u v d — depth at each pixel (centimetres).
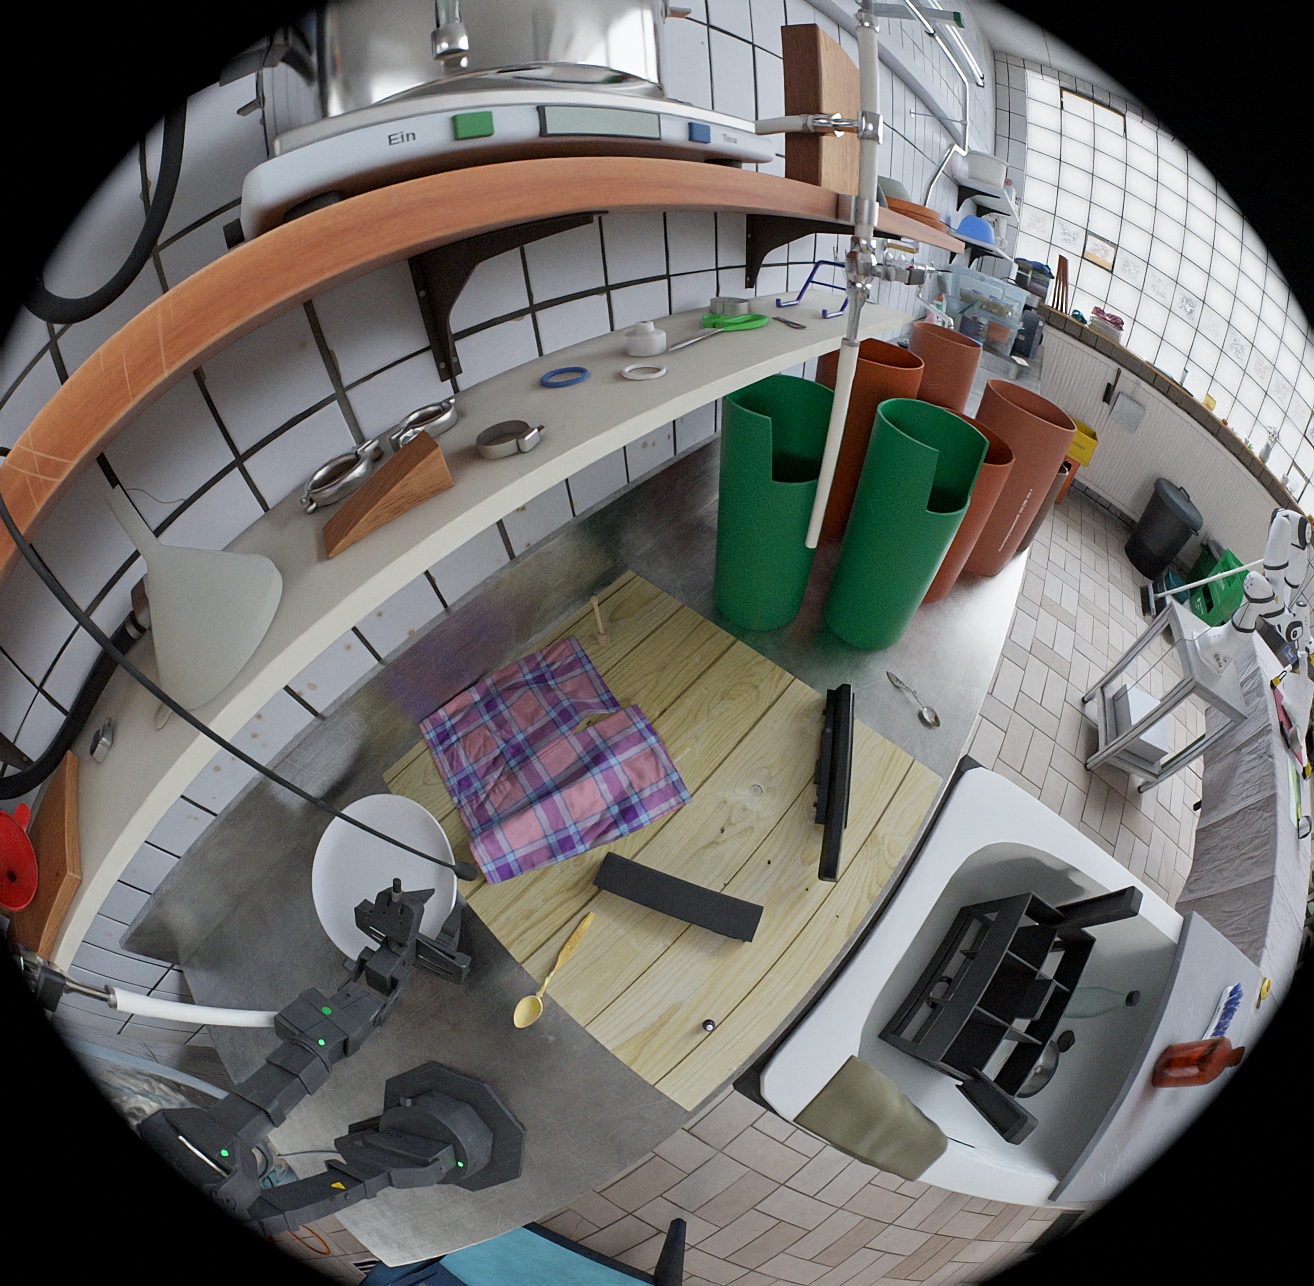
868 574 60.7
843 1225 39.3
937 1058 34.7
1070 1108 25.9
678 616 77.9
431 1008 40.7
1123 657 117.6
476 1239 15.3
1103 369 160.9
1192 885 56.1
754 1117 73.9
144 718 18.7
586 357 46.7
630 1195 56.7
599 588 83.1
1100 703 127.2
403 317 33.6
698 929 48.1
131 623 20.6
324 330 28.2
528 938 47.6
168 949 31.2
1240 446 90.4
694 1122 74.3
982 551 76.9
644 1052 38.4
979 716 145.3
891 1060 48.9
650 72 10.6
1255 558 110.3
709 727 65.1
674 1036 39.6
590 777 59.5
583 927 48.3
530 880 52.4
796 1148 64.9
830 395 51.7
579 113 10.6
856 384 64.4
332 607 23.8
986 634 72.2
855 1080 34.6
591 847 55.0
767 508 55.4
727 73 29.3
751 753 62.2
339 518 28.3
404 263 29.6
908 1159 23.9
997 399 57.4
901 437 44.2
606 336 52.4
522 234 21.6
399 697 59.6
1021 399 63.8
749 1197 54.1
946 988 55.8
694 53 24.3
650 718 66.5
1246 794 47.2
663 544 89.6
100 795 14.1
